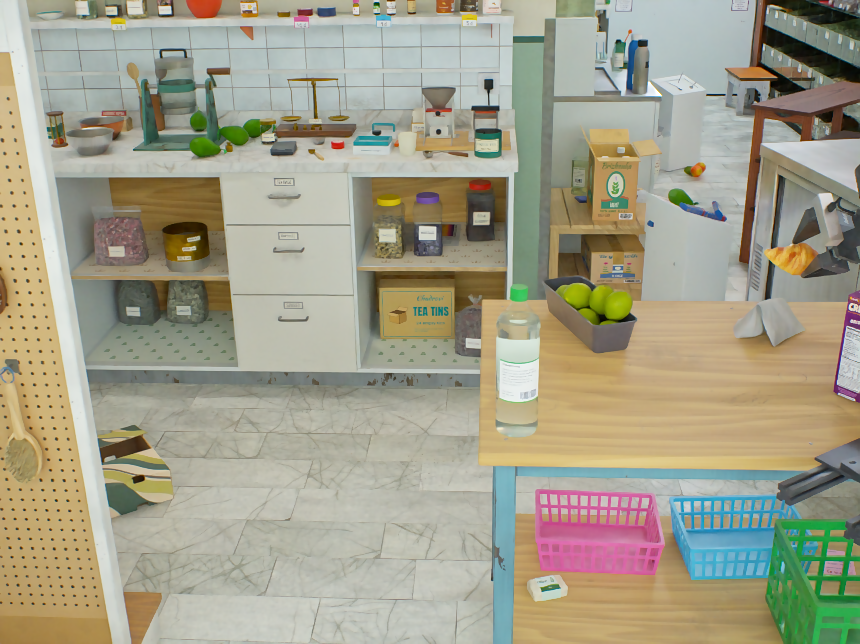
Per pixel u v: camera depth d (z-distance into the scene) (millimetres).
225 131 3639
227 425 3566
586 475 1837
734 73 8527
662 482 3172
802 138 4638
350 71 3871
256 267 3597
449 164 3379
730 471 1816
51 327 1993
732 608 2302
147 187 4115
